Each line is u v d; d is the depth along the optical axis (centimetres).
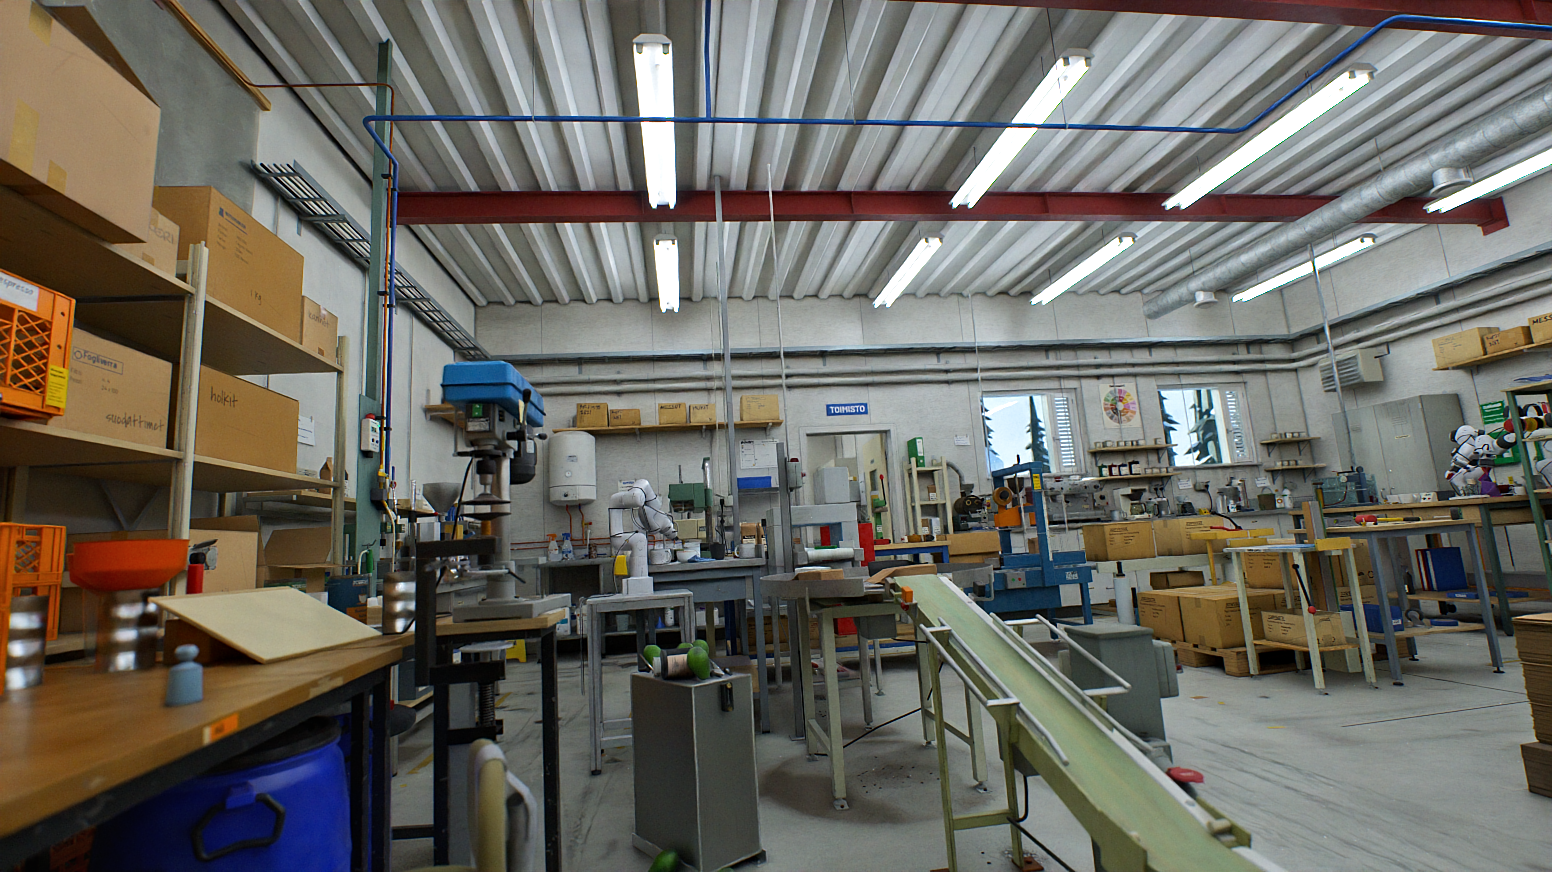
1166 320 788.5
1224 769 239.7
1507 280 582.5
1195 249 669.4
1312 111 404.6
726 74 384.0
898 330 747.5
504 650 521.7
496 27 335.2
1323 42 381.5
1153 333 783.7
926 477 724.1
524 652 603.9
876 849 197.8
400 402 501.0
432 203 480.5
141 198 179.7
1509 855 165.3
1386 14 330.1
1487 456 463.8
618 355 683.5
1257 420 781.4
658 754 202.7
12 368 143.1
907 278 637.6
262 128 340.6
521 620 159.3
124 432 186.1
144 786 75.3
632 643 662.2
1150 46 373.9
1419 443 622.0
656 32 342.9
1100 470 733.5
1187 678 379.5
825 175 498.5
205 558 200.3
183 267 214.2
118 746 73.2
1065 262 692.4
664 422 671.2
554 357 675.8
